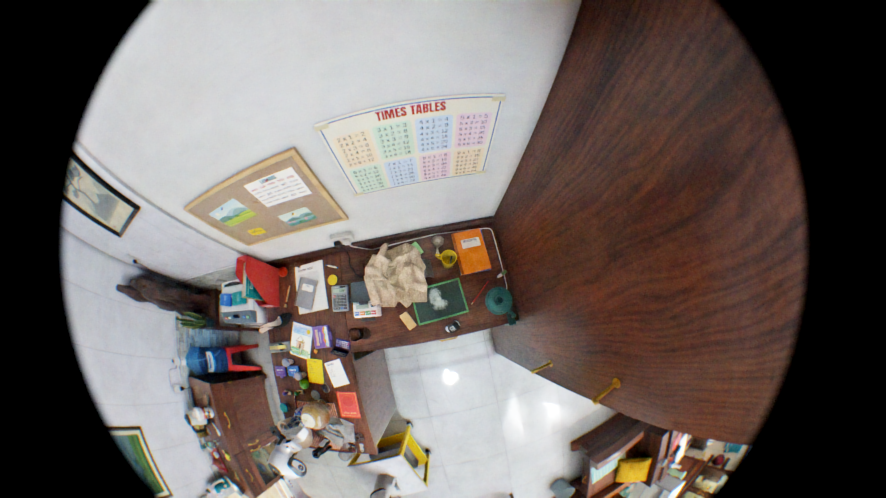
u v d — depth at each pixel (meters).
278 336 1.016
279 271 1.098
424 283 1.092
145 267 0.572
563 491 0.924
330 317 1.065
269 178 0.527
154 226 0.393
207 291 1.221
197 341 1.046
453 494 1.121
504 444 1.333
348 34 0.249
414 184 0.778
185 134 0.243
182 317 0.947
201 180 0.401
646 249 0.283
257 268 0.944
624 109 0.244
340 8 0.191
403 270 1.082
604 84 0.261
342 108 0.415
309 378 0.938
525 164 0.709
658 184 0.227
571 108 0.390
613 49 0.189
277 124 0.384
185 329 0.943
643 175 0.257
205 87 0.188
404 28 0.265
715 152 0.093
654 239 0.259
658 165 0.216
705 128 0.096
